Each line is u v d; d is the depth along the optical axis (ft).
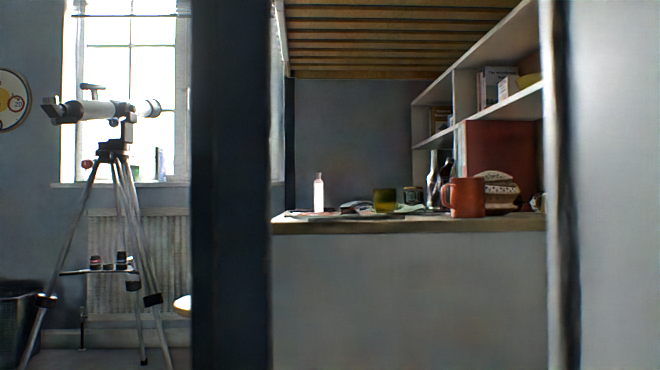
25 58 8.186
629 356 1.157
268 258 1.620
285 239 3.211
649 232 1.089
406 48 6.951
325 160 8.414
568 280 1.435
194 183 1.785
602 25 1.254
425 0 5.272
